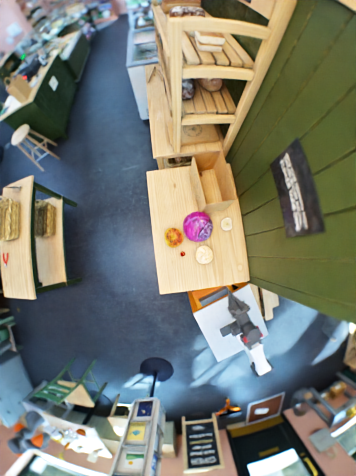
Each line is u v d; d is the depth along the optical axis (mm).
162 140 999
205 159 885
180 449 1205
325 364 1510
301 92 298
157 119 1019
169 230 963
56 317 1756
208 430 1272
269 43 269
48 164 1969
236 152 899
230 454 980
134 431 710
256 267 857
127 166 1901
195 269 973
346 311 270
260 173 683
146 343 1694
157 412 909
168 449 1085
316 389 1457
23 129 1331
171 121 987
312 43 163
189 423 1421
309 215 417
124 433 693
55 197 1483
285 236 569
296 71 272
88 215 1861
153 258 1785
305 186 412
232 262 968
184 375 1632
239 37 398
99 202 1871
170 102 665
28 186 1082
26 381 1540
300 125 360
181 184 1026
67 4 1582
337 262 317
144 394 1614
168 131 1004
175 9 380
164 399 1597
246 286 1021
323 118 269
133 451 522
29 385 1552
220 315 1010
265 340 1635
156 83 1062
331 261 340
